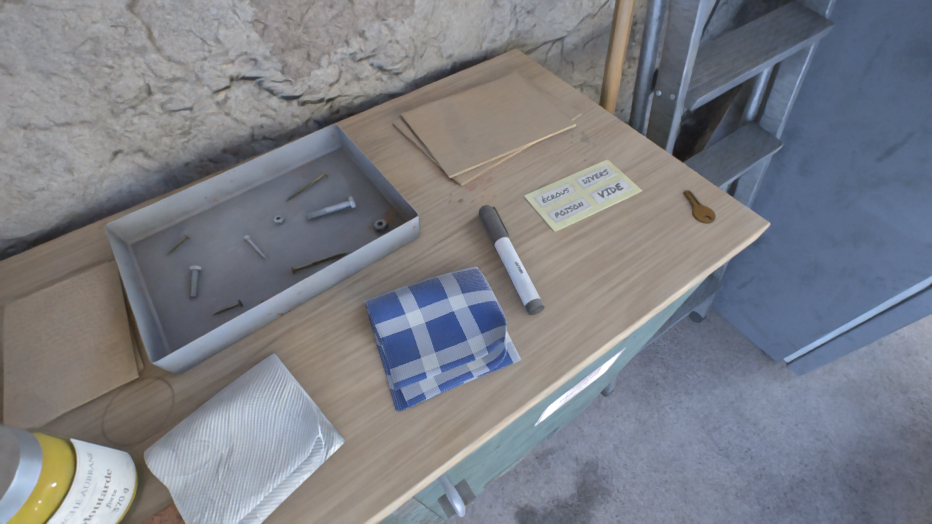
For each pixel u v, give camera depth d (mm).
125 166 488
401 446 333
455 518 1080
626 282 413
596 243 440
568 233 448
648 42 603
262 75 502
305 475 318
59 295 412
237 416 331
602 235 446
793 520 1062
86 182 472
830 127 857
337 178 498
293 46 499
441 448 332
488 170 504
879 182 834
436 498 543
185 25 428
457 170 494
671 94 612
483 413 346
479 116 549
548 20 705
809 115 877
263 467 319
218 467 319
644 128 1188
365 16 523
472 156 507
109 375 365
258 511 306
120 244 431
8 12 355
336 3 495
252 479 315
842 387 1244
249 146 557
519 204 473
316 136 501
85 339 385
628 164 505
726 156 845
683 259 427
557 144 527
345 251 438
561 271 422
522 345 379
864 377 1259
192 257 438
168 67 441
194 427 326
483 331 374
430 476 322
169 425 346
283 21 473
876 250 896
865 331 998
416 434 338
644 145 523
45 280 430
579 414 1133
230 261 434
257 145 563
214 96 489
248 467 319
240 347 384
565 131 541
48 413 348
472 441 334
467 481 626
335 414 348
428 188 490
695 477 1120
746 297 1233
